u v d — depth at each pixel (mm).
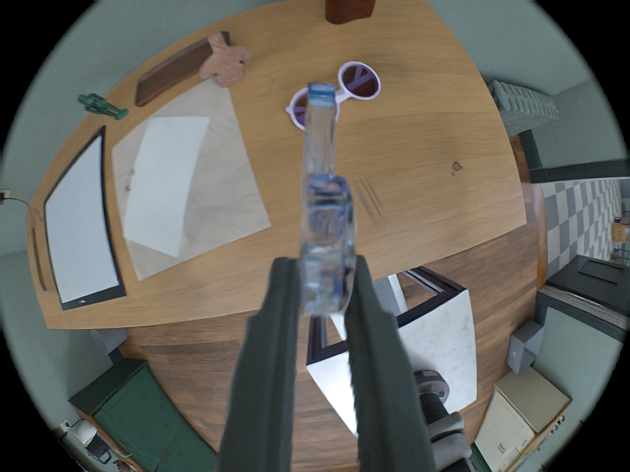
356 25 243
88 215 280
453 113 259
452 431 235
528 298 1211
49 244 293
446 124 262
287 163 275
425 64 250
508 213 274
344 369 417
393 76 256
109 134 269
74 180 272
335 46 251
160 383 1358
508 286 1201
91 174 270
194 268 293
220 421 1383
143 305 303
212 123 268
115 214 286
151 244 288
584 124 370
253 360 51
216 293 296
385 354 51
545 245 1154
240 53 201
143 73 254
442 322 402
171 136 269
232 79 247
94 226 282
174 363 1316
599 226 1088
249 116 268
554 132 684
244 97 264
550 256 1167
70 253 291
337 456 1419
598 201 1049
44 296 329
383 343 55
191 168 275
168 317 304
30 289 505
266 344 56
